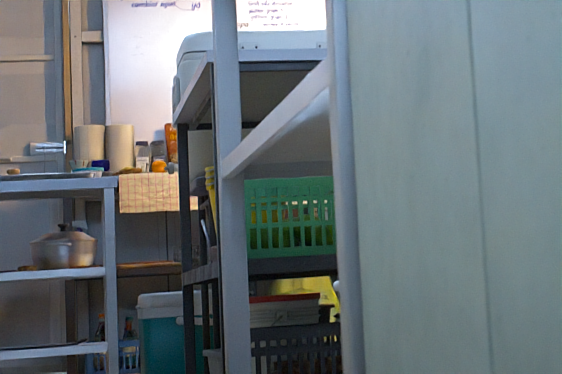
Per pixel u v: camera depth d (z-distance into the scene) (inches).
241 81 149.64
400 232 44.02
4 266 271.72
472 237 36.17
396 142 44.26
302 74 147.70
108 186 210.14
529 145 31.54
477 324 35.92
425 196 40.83
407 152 42.86
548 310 30.55
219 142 92.70
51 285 273.58
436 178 39.56
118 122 278.45
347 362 51.17
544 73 30.44
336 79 52.21
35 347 206.35
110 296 208.32
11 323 270.53
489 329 35.05
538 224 31.06
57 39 279.82
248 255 137.38
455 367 38.08
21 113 276.82
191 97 158.77
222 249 92.06
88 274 208.07
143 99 280.46
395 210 44.62
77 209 274.32
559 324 29.88
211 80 136.69
